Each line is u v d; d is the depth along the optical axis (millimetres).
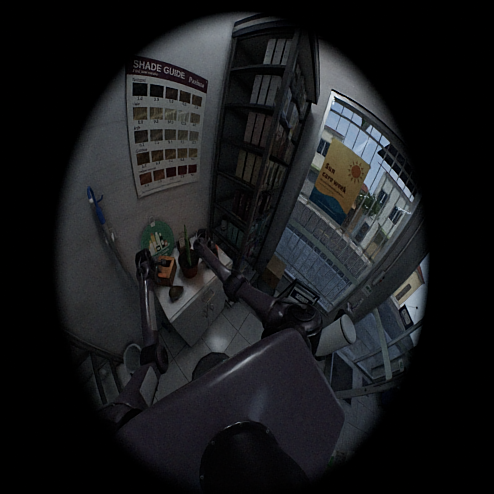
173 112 341
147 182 432
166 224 651
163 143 397
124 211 385
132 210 425
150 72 150
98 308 360
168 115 333
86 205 194
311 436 53
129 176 337
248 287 372
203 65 271
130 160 306
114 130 180
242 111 637
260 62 372
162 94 249
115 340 529
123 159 275
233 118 626
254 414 69
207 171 750
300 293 1200
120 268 466
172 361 939
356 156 592
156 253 642
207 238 607
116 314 506
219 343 1227
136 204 433
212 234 1139
